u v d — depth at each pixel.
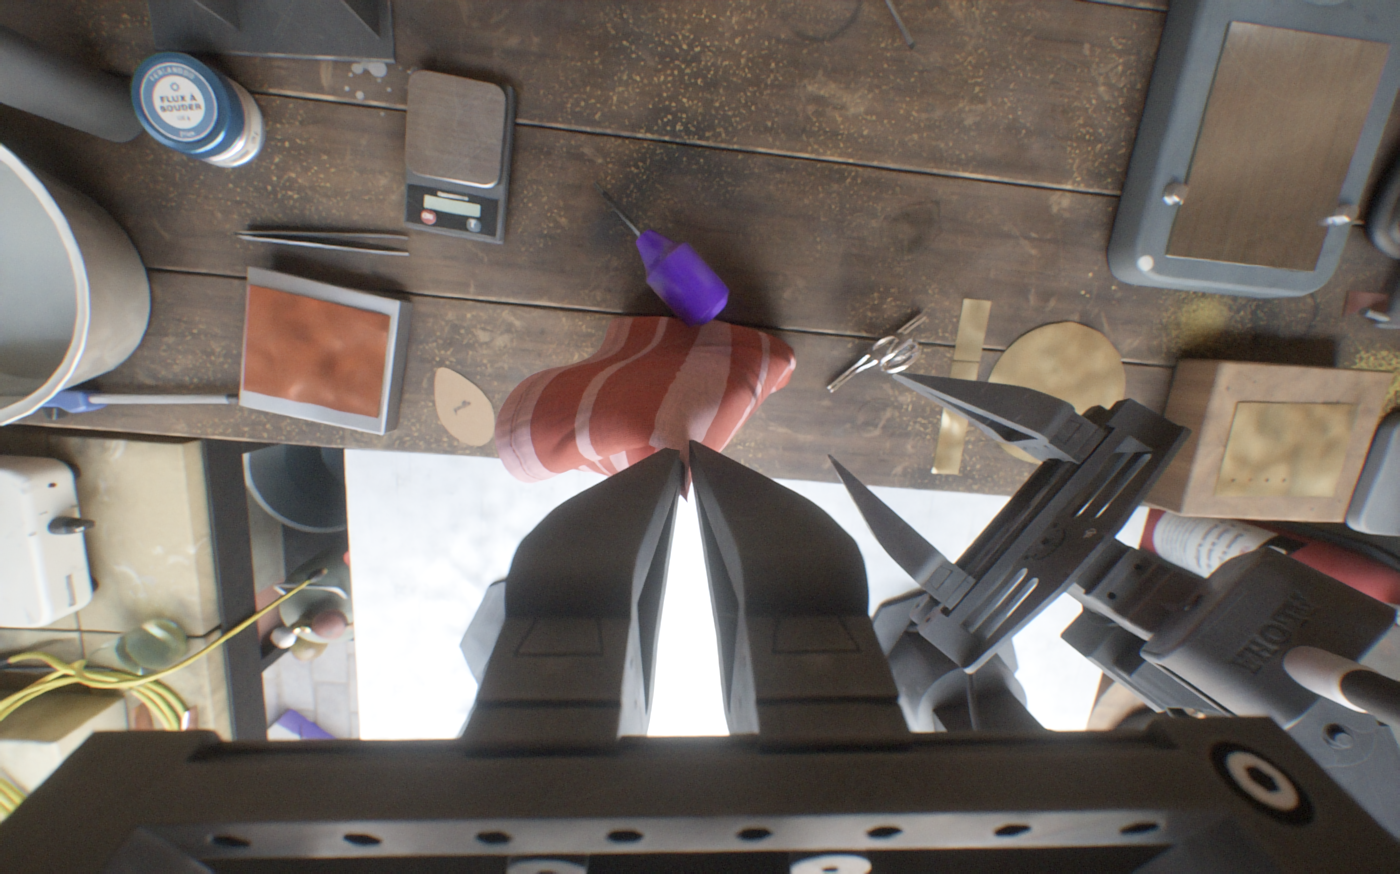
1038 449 0.238
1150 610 0.181
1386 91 0.379
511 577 0.070
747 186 0.400
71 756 0.056
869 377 0.437
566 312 0.413
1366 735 0.179
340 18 0.359
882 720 0.058
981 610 0.243
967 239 0.417
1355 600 0.121
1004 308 0.431
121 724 0.525
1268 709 0.123
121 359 0.391
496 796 0.052
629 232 0.403
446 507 0.515
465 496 0.514
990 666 0.492
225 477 0.525
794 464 0.450
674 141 0.392
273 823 0.050
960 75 0.391
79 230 0.331
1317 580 0.126
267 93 0.372
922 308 0.427
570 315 0.413
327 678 1.414
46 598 0.452
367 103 0.375
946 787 0.053
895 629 0.562
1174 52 0.378
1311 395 0.419
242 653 0.567
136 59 0.361
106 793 0.052
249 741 0.059
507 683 0.061
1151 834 0.055
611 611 0.070
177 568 0.503
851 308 0.424
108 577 0.501
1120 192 0.416
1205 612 0.136
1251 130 0.378
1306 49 0.368
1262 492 0.434
